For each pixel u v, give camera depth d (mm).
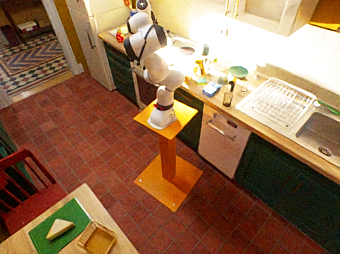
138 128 2734
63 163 2404
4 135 2229
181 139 2599
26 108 3041
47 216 1265
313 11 1403
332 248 1612
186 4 2126
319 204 1491
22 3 3958
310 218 1627
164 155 1895
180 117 1557
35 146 2576
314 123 1653
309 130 1694
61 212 1272
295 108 1628
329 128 1591
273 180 1707
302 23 1373
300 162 1421
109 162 2400
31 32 4549
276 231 1883
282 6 1250
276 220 1945
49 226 1220
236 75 1917
